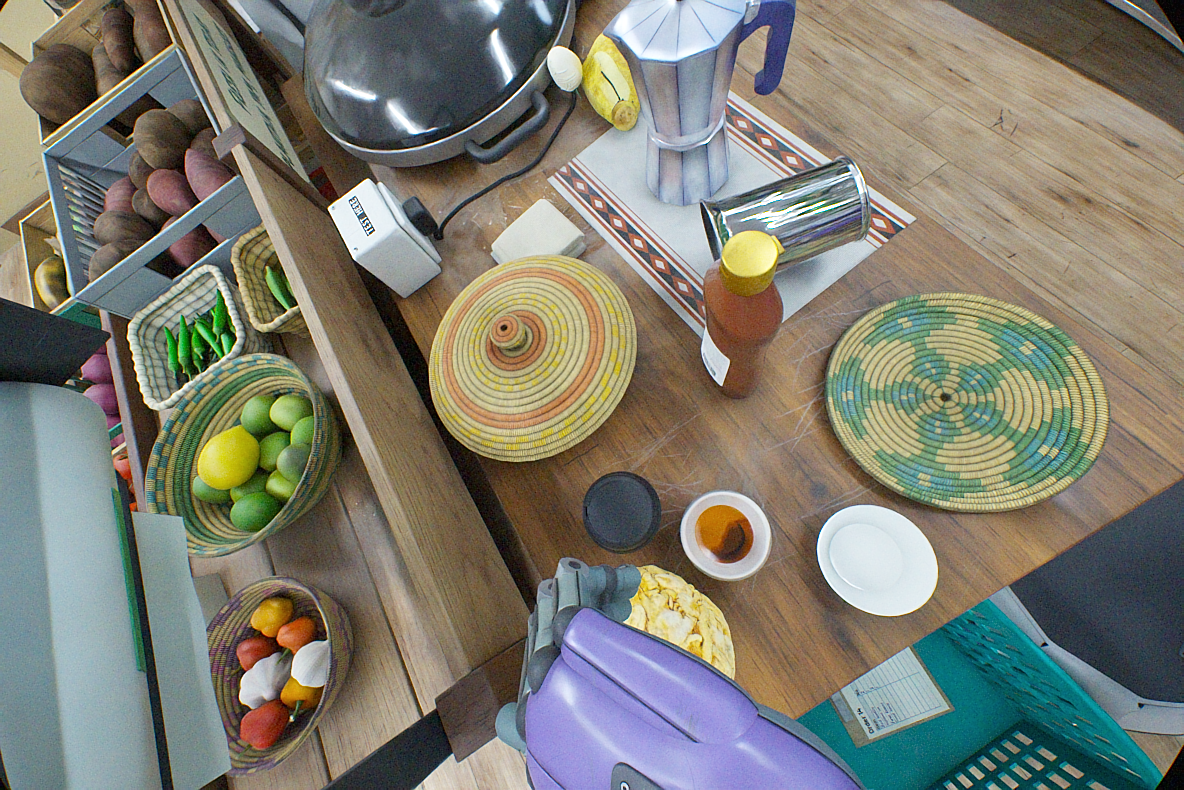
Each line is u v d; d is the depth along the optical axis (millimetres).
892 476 403
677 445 468
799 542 415
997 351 415
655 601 340
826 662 385
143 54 848
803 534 416
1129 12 1083
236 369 587
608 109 581
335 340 471
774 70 416
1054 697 708
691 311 505
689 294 512
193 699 367
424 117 571
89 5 908
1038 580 807
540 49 571
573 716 143
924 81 1404
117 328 751
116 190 776
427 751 314
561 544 469
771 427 450
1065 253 1172
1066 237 1183
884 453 413
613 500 364
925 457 405
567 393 413
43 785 199
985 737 909
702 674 134
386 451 421
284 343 678
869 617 387
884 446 414
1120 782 679
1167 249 1121
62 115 794
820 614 396
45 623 232
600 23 672
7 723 205
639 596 347
